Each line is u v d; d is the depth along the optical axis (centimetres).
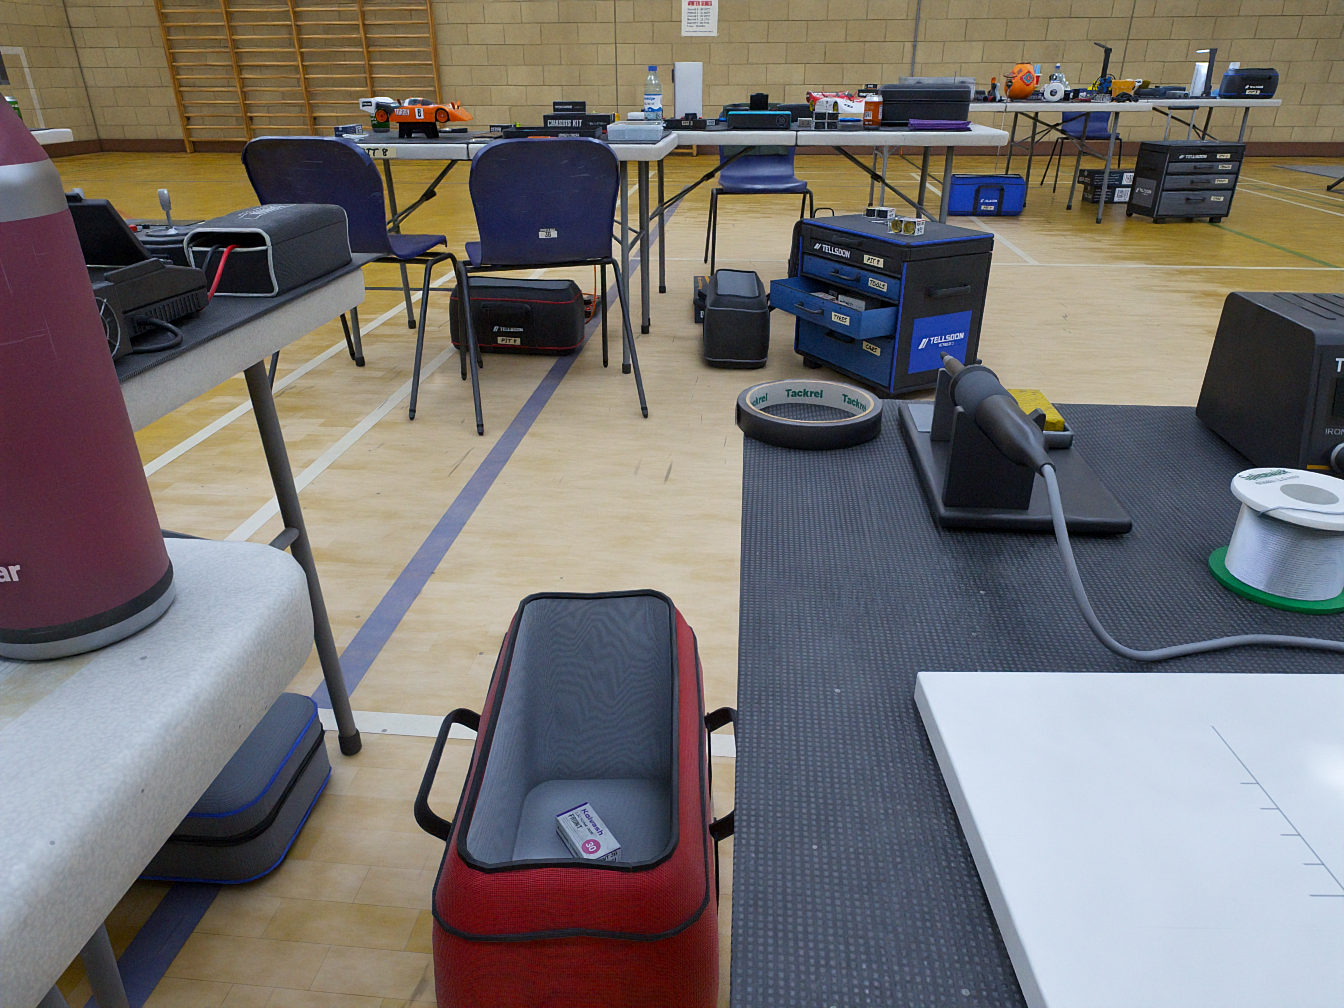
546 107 1108.0
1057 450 50.1
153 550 37.0
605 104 1099.7
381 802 129.2
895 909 24.1
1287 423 47.0
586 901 75.6
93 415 33.3
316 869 118.4
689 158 1061.7
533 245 251.8
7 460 31.5
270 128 1141.8
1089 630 36.0
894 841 26.2
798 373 310.3
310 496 222.3
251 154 252.1
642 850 119.5
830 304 274.2
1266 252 508.7
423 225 610.8
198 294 81.3
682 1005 79.8
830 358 301.3
